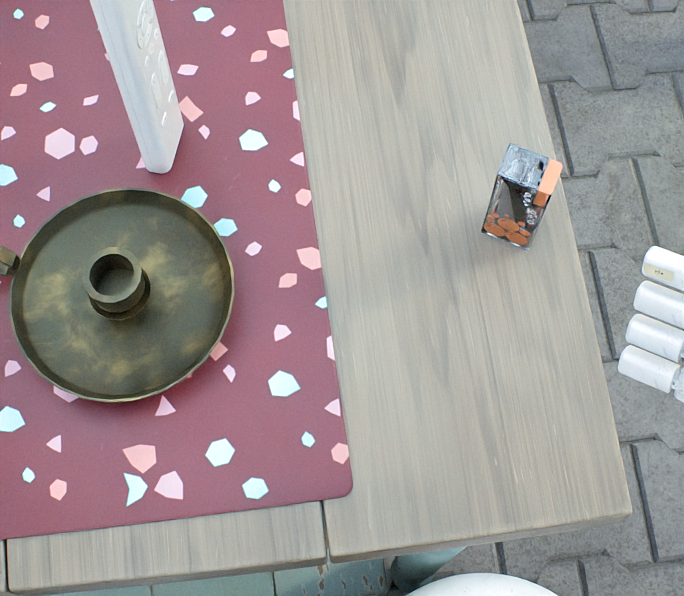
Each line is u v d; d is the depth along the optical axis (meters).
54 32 0.673
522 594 0.937
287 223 0.622
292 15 0.678
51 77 0.660
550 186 0.552
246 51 0.666
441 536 0.558
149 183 0.632
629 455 1.369
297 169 0.635
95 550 0.555
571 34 1.605
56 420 0.579
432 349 0.596
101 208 0.615
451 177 0.635
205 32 0.671
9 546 0.556
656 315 0.496
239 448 0.574
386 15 0.678
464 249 0.618
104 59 0.664
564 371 0.591
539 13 1.619
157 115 0.579
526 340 0.598
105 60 0.664
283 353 0.593
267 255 0.615
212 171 0.635
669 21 1.616
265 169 0.635
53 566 0.552
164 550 0.556
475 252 0.617
